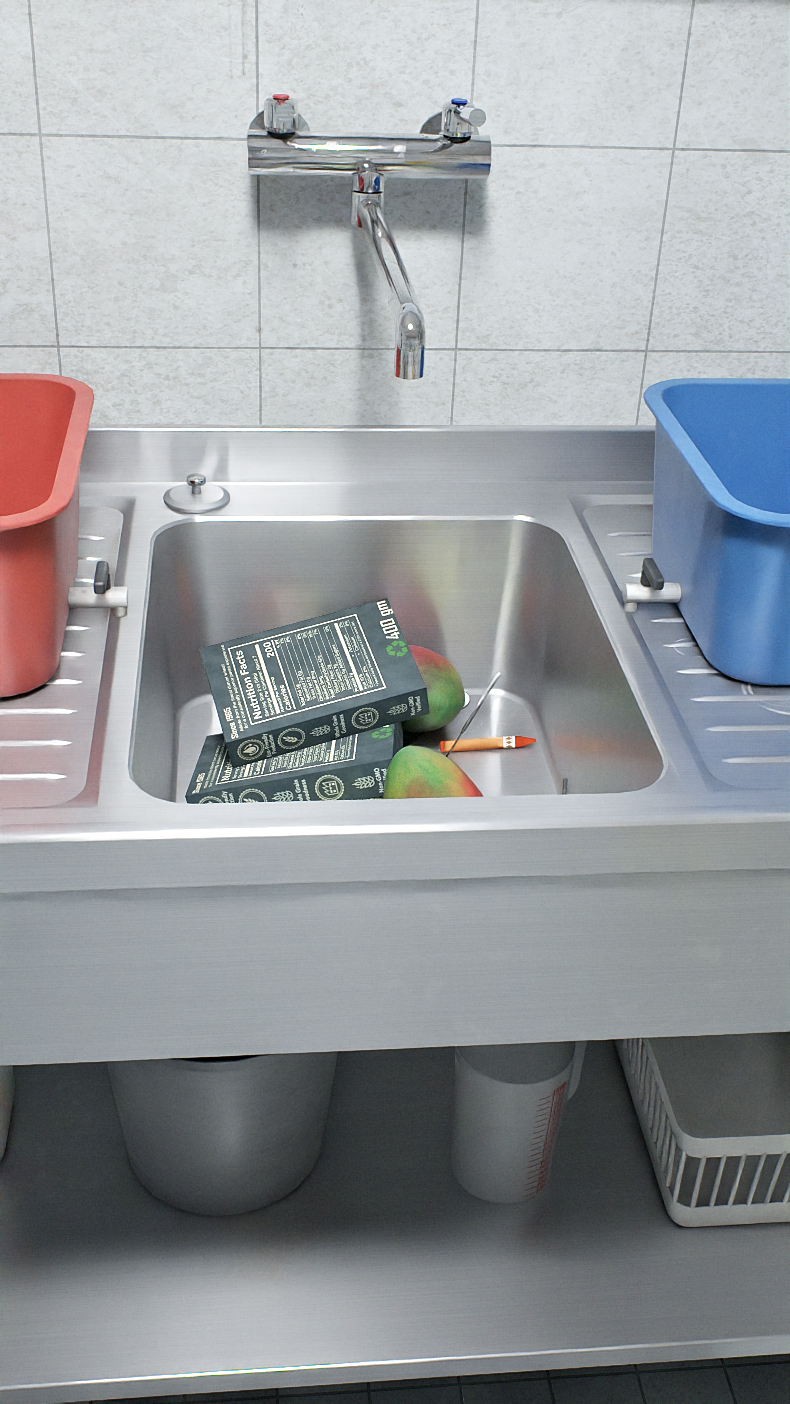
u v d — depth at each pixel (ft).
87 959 3.497
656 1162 5.182
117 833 3.294
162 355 4.777
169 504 4.789
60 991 3.543
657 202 4.669
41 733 3.670
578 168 4.588
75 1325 4.637
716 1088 5.594
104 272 4.615
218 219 4.563
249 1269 4.838
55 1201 5.038
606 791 4.160
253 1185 4.934
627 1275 4.877
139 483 4.950
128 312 4.690
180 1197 4.973
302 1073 4.712
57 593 3.757
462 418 4.997
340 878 3.415
